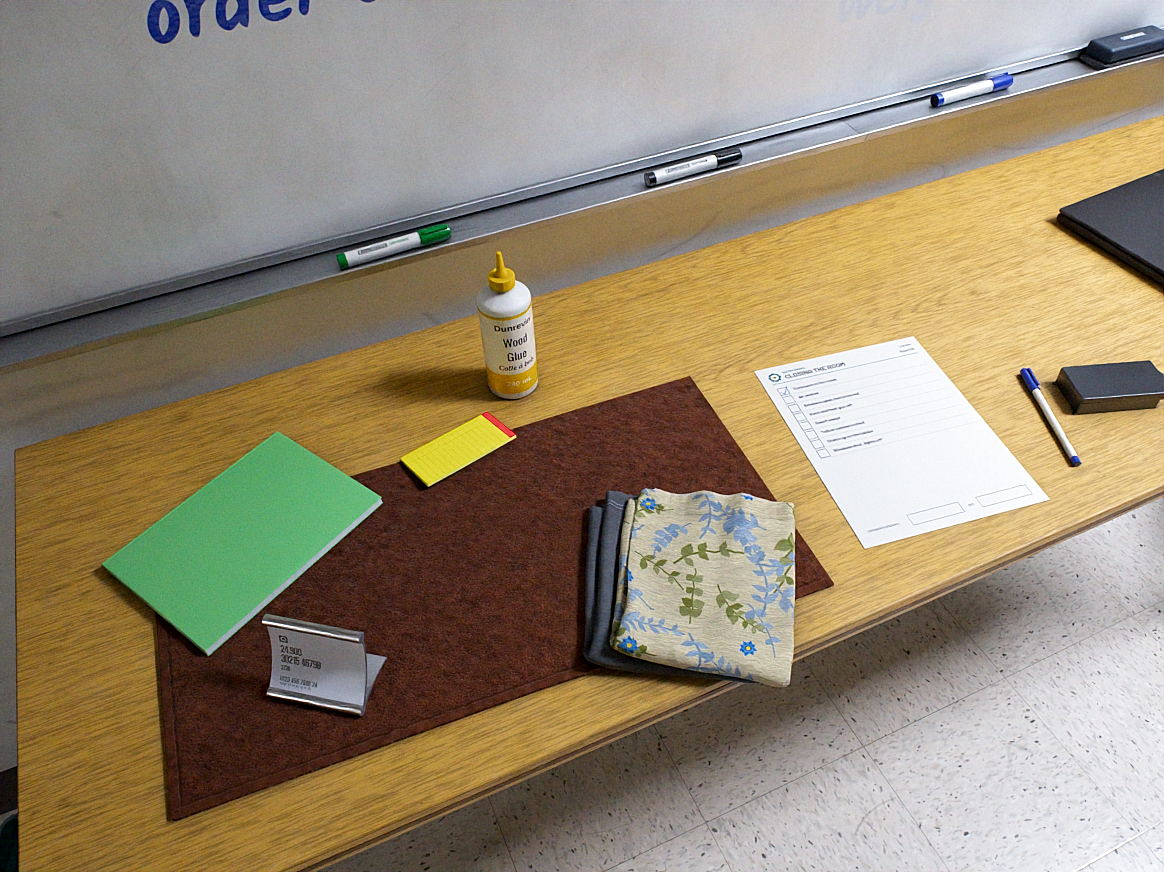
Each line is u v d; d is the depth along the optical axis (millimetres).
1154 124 1498
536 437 1033
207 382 1123
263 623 784
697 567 880
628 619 823
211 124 908
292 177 980
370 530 946
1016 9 1243
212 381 1125
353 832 736
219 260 1008
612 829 1456
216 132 915
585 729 793
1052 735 1543
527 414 1065
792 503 936
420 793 757
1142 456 993
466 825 1466
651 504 941
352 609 880
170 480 1008
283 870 718
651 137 1137
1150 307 1170
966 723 1562
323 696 805
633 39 1038
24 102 827
